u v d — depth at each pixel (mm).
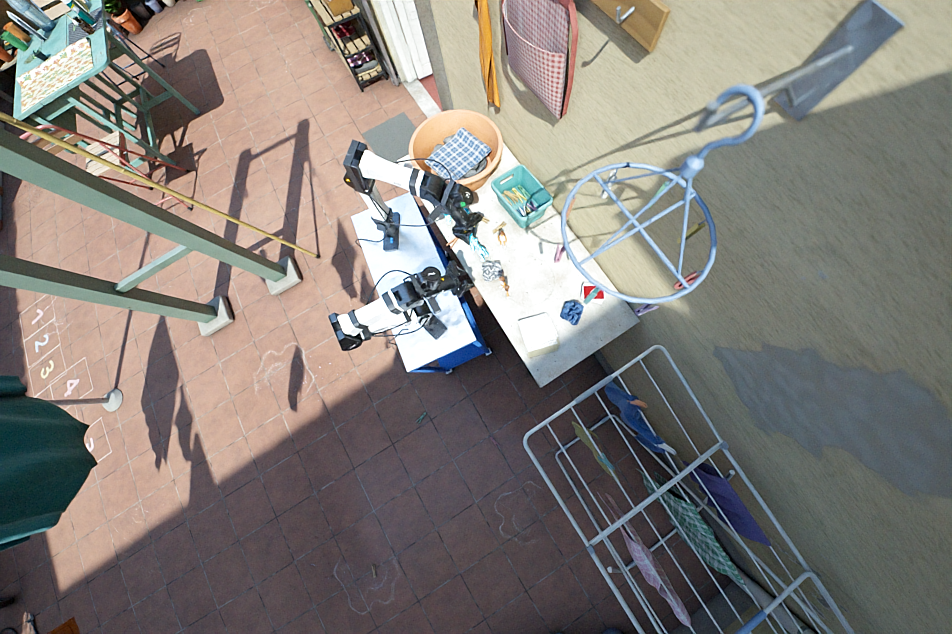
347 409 1687
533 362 961
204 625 1402
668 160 552
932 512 426
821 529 712
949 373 329
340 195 2049
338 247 1947
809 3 273
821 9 268
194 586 1449
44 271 1016
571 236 1073
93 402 1582
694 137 479
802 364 526
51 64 1467
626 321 993
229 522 1534
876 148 292
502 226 1077
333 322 739
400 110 2241
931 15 209
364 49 2044
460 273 947
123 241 1982
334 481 1592
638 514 1545
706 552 815
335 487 1583
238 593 1445
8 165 704
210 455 1621
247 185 2083
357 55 2267
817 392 526
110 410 1670
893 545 527
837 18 262
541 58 617
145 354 1771
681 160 527
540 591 1457
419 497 1572
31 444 514
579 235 1068
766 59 335
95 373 1740
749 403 723
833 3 258
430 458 1621
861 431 481
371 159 732
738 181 455
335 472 1603
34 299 1875
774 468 767
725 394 797
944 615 482
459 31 987
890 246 326
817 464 617
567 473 1600
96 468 1594
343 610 1433
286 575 1472
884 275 346
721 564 757
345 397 1705
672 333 874
